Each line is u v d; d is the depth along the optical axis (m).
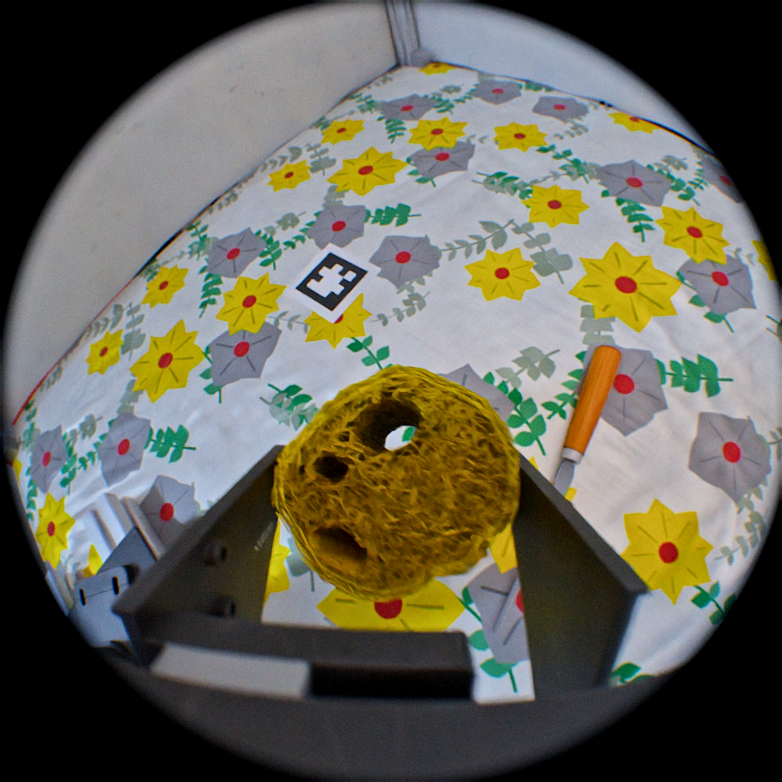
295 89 0.490
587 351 0.310
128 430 0.372
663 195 0.363
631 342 0.305
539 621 0.086
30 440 0.403
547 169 0.408
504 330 0.333
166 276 0.462
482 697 0.225
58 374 0.437
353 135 0.510
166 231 0.488
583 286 0.336
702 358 0.286
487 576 0.257
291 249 0.431
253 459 0.329
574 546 0.071
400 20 0.498
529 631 0.092
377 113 0.525
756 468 0.242
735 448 0.253
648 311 0.313
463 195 0.414
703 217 0.343
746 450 0.250
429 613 0.254
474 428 0.106
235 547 0.082
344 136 0.514
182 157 0.440
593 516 0.258
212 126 0.440
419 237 0.399
